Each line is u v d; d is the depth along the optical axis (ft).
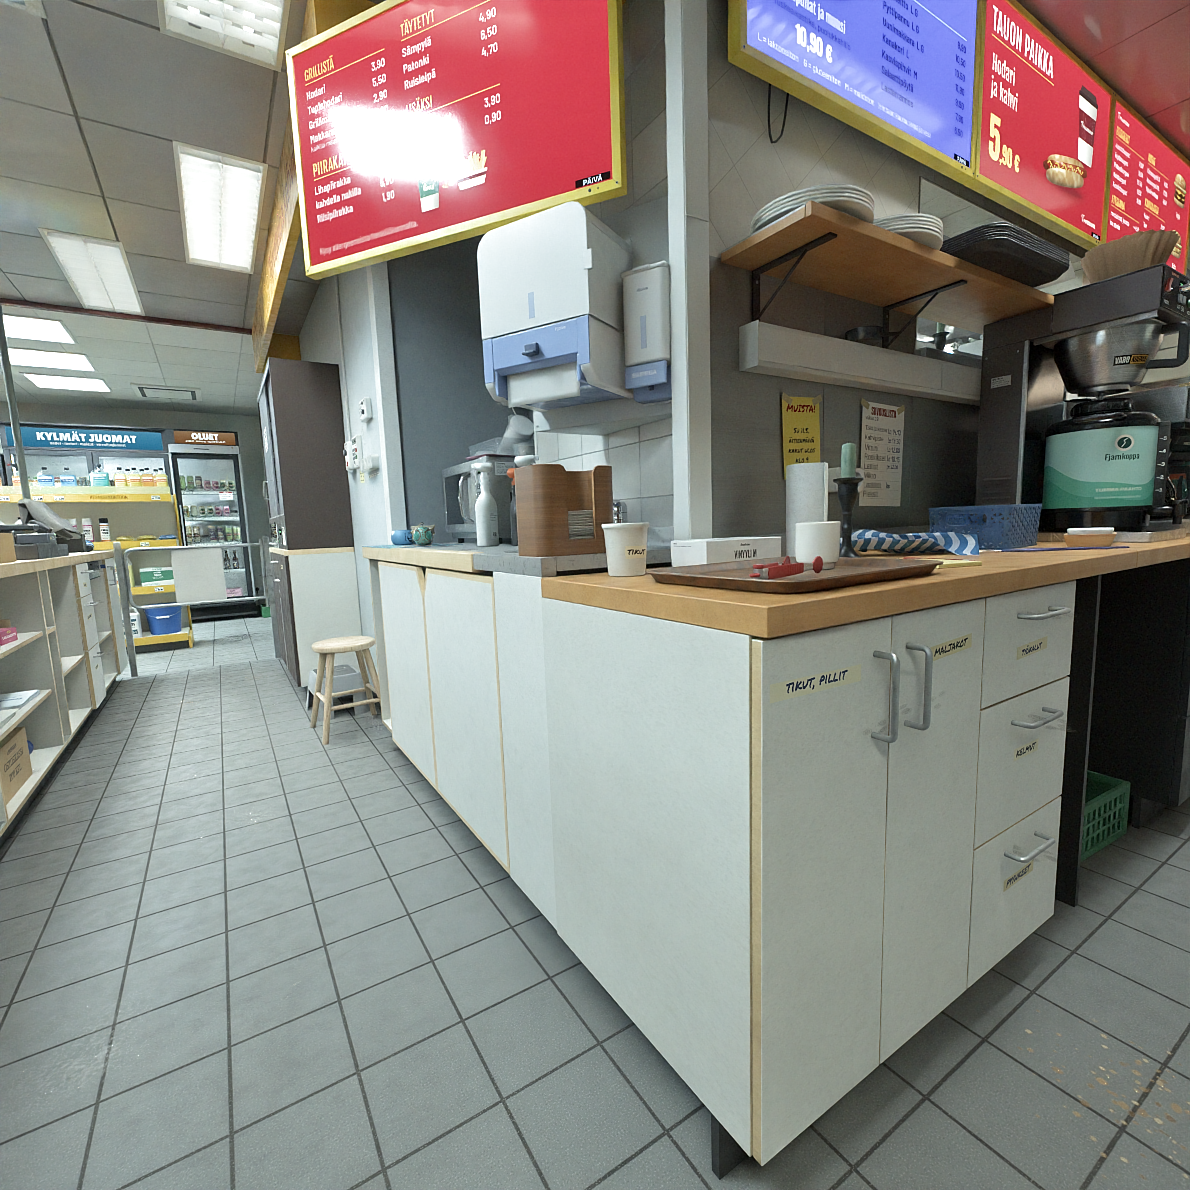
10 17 5.698
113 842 6.399
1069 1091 3.294
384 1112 3.316
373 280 8.480
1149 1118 3.133
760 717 2.395
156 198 8.807
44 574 8.527
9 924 5.079
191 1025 3.956
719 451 4.672
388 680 8.105
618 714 3.273
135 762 8.683
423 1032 3.835
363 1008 4.045
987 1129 3.108
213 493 22.761
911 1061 3.508
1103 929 4.543
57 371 17.479
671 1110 3.268
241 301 12.777
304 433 10.989
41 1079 3.597
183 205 9.000
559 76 4.288
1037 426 6.134
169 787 7.765
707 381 4.319
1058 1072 3.404
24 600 8.054
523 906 5.070
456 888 5.358
